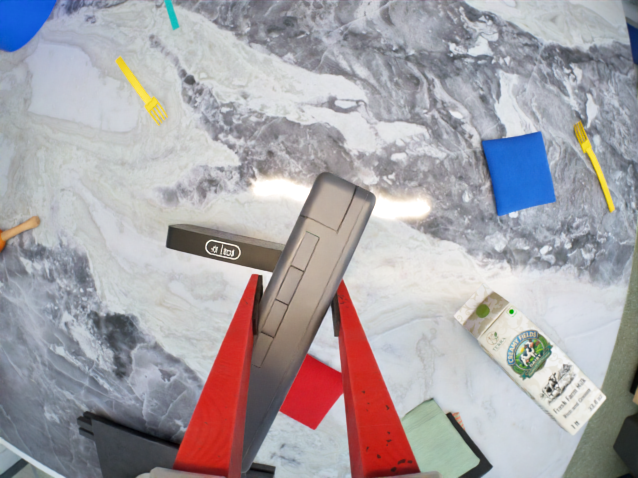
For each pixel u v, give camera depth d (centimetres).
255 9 52.1
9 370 57.3
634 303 120.7
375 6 51.3
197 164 53.4
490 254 52.1
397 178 52.3
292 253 15.8
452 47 51.0
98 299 55.1
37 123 54.5
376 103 51.9
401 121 51.9
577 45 49.7
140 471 51.5
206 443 9.2
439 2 50.7
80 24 53.4
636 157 49.9
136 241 54.3
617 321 51.3
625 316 121.1
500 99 51.0
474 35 50.7
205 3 52.3
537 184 48.7
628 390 122.1
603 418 123.2
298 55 52.1
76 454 57.3
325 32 51.8
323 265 15.9
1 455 107.3
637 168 50.0
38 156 54.7
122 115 53.7
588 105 50.1
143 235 54.2
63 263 55.2
